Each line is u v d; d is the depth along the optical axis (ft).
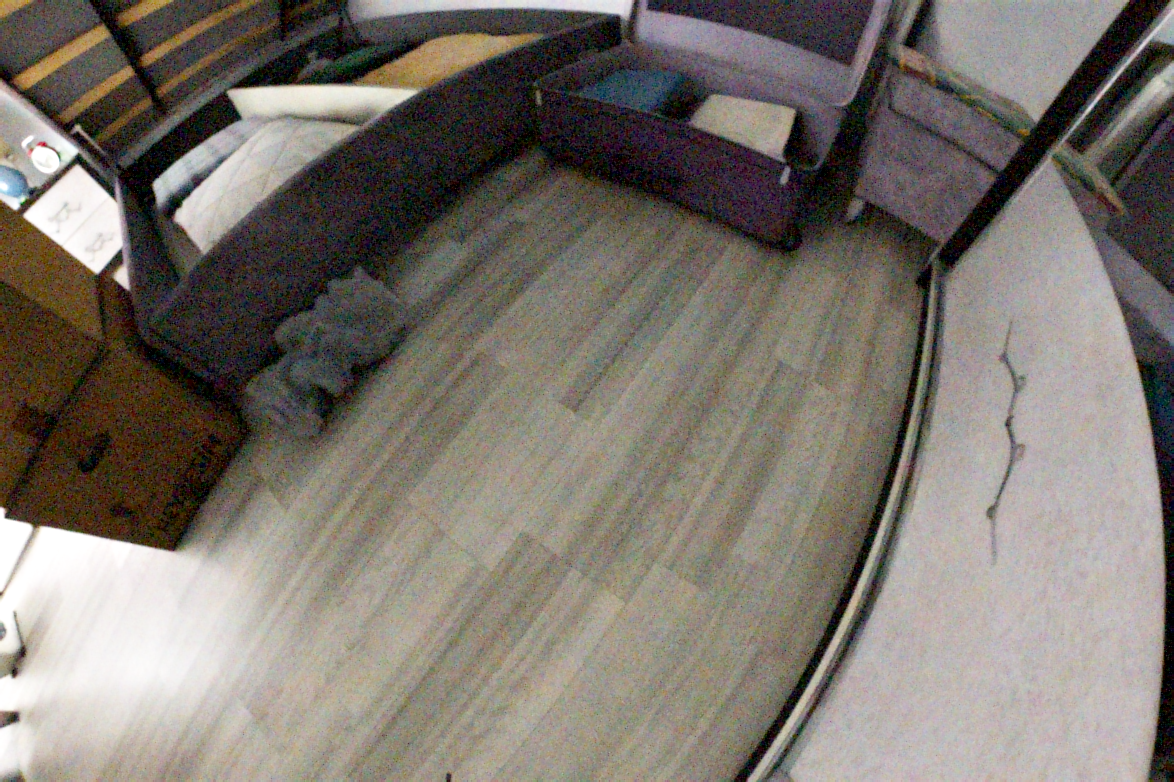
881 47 2.037
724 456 1.999
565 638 1.636
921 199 2.151
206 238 1.779
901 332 2.335
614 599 1.713
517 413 2.125
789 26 2.200
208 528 1.800
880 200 2.387
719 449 2.016
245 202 1.838
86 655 1.240
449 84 2.142
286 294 2.046
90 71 1.443
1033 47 1.296
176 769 1.049
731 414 2.099
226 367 1.858
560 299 2.454
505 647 1.616
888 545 1.459
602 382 2.196
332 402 2.177
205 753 1.149
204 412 1.698
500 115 2.709
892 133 1.919
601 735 1.430
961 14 1.503
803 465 1.962
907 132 1.842
